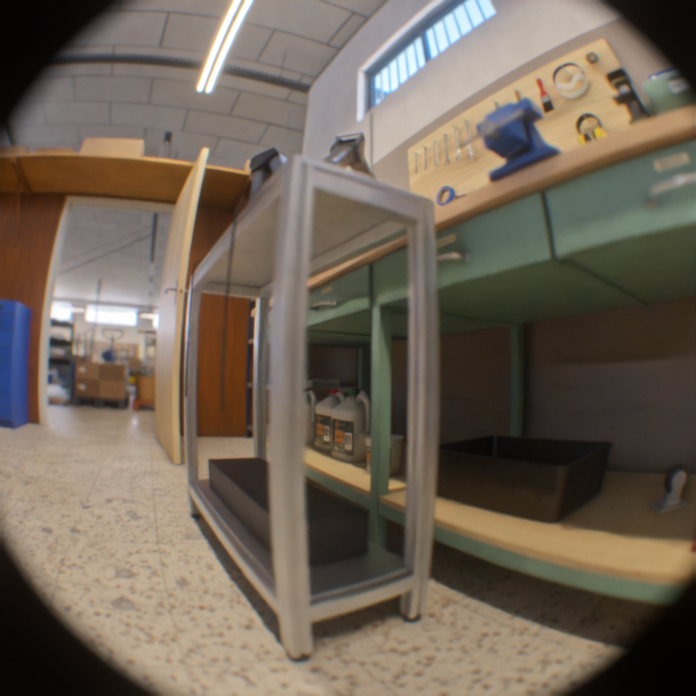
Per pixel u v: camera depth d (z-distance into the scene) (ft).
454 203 2.539
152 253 28.882
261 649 1.618
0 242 6.809
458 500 2.995
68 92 9.682
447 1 6.371
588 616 1.622
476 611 2.079
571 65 3.497
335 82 10.993
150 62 8.280
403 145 7.384
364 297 3.691
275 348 1.784
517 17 4.384
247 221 2.403
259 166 3.903
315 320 4.627
